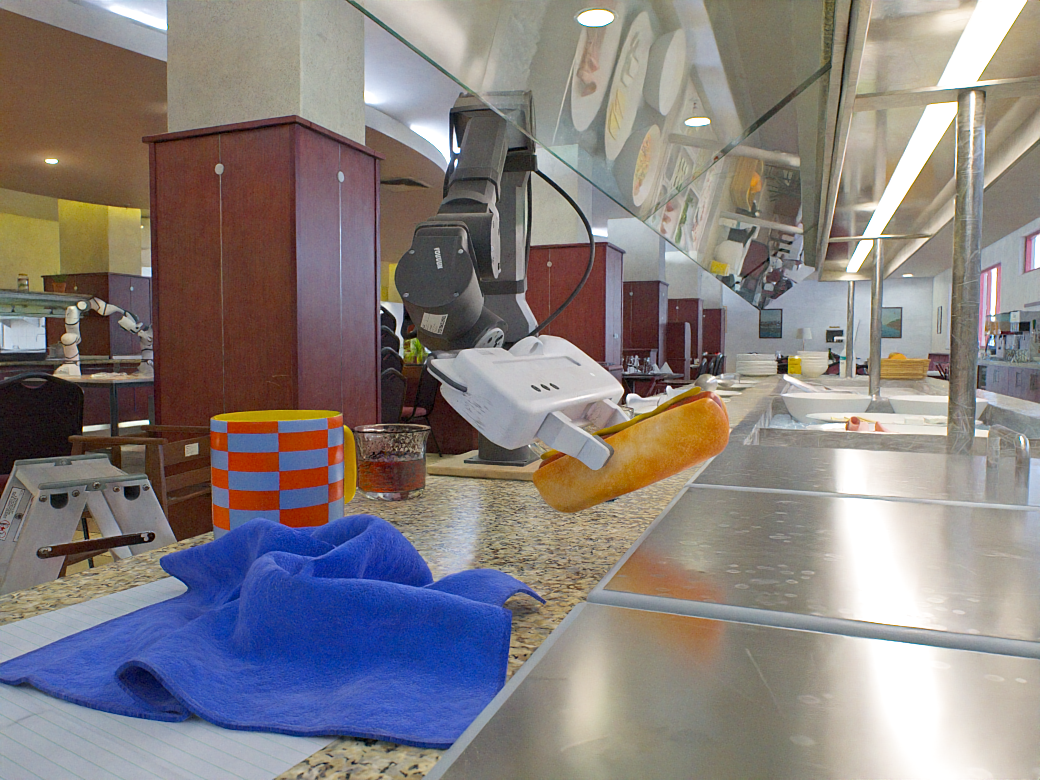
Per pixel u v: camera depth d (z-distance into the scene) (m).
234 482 0.512
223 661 0.333
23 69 4.016
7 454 3.093
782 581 0.400
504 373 0.507
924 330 17.872
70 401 3.219
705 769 0.221
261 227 2.889
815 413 1.975
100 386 5.910
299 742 0.281
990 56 0.904
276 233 2.864
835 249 2.778
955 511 0.571
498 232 0.644
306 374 2.912
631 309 9.836
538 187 6.413
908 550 0.461
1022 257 10.456
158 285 3.103
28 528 1.452
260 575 0.341
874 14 0.814
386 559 0.390
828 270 3.534
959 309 0.930
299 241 2.840
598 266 6.186
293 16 2.864
